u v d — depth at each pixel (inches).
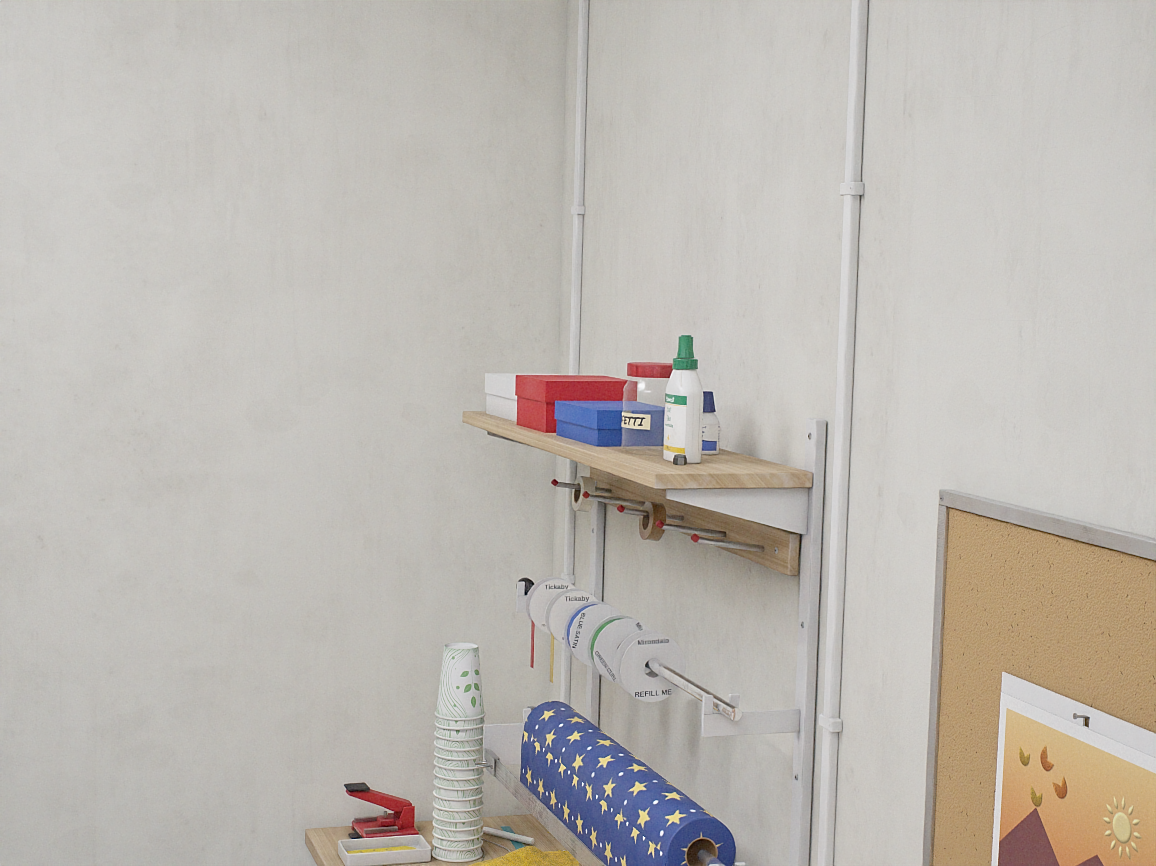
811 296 85.23
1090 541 62.66
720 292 95.76
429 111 118.65
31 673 114.41
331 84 116.60
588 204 116.64
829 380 83.43
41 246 112.22
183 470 116.06
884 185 78.31
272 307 116.79
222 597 117.54
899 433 77.06
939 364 73.82
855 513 80.96
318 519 118.94
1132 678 60.64
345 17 116.47
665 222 103.47
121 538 115.29
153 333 114.71
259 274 116.35
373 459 119.67
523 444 111.85
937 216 73.96
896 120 77.27
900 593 76.99
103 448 114.45
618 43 111.09
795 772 85.47
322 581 119.40
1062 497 65.42
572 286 118.14
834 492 81.78
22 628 113.99
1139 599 60.27
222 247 115.50
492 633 123.22
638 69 107.70
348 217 117.71
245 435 117.03
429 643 121.96
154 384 115.02
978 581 70.03
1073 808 63.63
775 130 89.08
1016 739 67.15
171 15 113.26
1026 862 66.46
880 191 78.66
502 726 113.10
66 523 114.20
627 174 109.57
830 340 83.33
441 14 118.30
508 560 123.08
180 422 115.72
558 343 122.72
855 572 80.97
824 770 82.80
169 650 116.84
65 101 111.86
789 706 87.62
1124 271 61.84
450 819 113.51
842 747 82.22
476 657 113.55
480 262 120.59
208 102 114.42
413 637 121.59
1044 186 66.50
